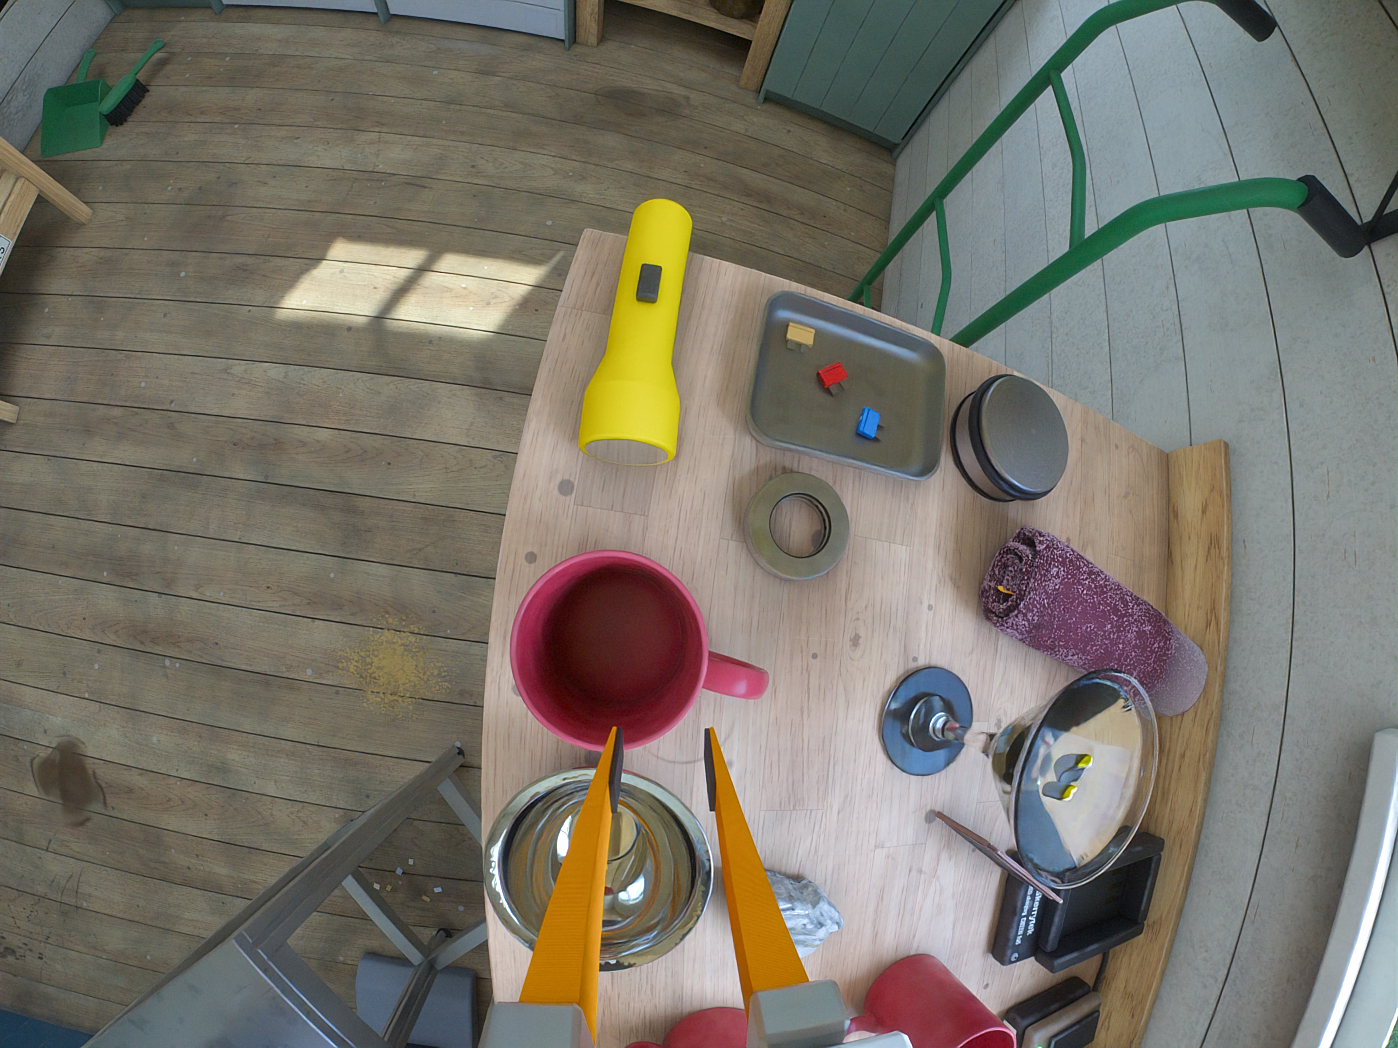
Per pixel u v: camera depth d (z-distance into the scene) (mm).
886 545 344
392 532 880
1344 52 245
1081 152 423
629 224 1074
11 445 396
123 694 570
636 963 222
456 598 943
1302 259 342
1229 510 427
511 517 250
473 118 876
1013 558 351
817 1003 81
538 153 963
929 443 345
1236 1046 311
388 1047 324
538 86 937
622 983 267
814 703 323
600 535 271
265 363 722
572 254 1021
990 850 305
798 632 319
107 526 551
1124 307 570
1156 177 503
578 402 264
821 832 324
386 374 858
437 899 891
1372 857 228
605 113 1023
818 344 322
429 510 915
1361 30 222
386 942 826
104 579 550
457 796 823
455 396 930
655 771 282
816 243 1285
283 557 768
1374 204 265
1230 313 427
